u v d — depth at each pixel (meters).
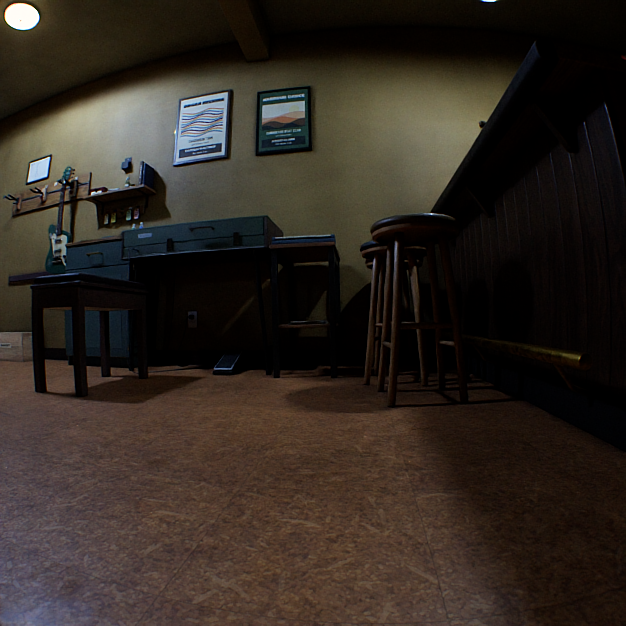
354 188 2.330
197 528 0.456
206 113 2.457
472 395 1.270
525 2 1.808
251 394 1.435
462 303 1.951
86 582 0.303
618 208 0.611
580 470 0.546
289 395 1.410
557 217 0.885
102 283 1.449
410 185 2.283
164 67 2.535
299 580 0.351
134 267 2.075
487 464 0.645
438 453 0.732
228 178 2.442
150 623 0.262
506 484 0.548
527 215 1.079
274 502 0.546
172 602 0.298
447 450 0.745
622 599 0.224
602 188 0.658
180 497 0.549
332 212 2.347
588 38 1.987
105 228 2.574
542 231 0.985
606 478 0.491
